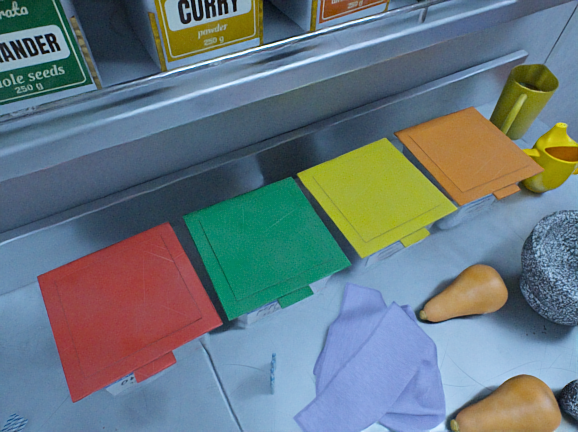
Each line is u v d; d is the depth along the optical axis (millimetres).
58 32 255
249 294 505
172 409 519
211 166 629
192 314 487
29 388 527
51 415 510
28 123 279
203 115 320
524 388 489
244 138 648
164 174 619
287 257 537
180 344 467
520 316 610
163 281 511
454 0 402
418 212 589
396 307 585
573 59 1008
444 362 566
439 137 684
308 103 663
